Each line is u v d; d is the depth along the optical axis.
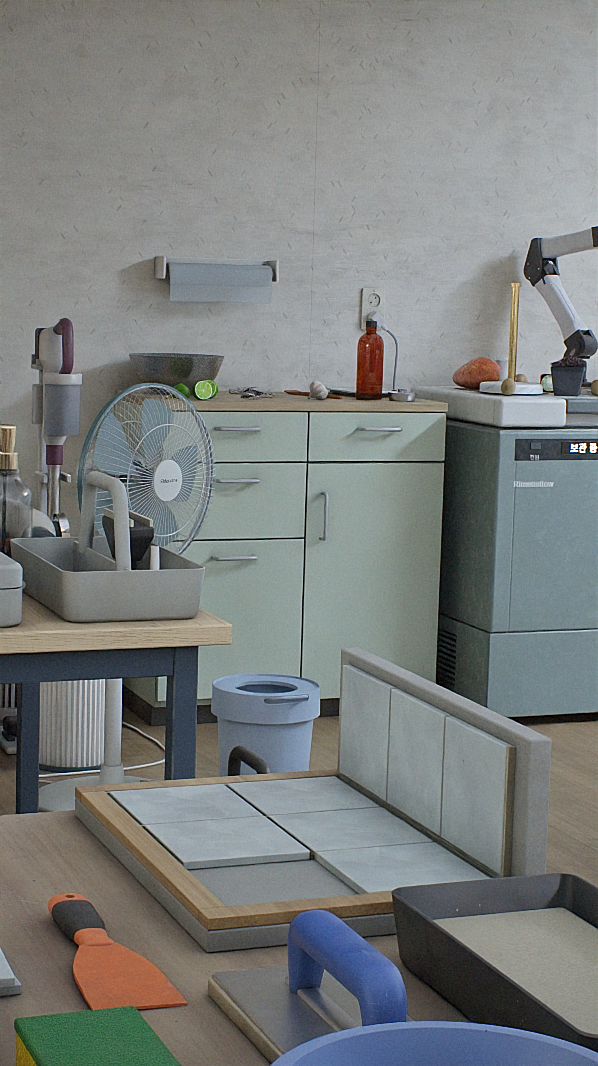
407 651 5.292
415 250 5.652
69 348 4.674
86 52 5.235
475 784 1.436
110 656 2.198
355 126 5.537
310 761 4.794
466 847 1.452
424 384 5.718
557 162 5.779
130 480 4.215
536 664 5.223
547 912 1.316
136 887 1.439
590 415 5.218
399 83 5.568
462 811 1.457
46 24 5.187
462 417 5.293
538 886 1.331
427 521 5.263
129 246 5.346
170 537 4.294
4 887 1.431
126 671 2.207
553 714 5.263
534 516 5.163
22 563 2.367
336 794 1.622
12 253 5.233
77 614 2.184
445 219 5.674
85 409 5.361
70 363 4.678
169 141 5.348
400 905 1.272
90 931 1.302
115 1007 1.115
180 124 5.353
